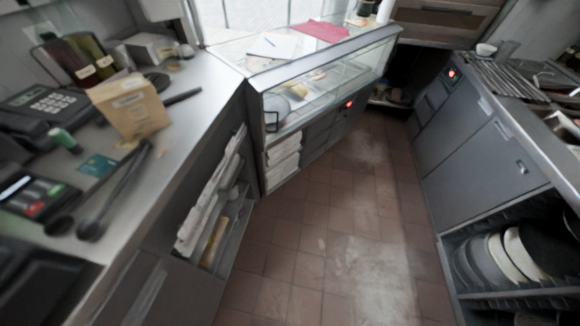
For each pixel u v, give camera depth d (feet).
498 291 3.015
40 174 1.265
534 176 2.727
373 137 6.976
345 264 4.283
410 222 4.972
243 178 3.974
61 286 0.894
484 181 3.469
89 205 1.253
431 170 4.971
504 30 4.527
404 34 5.259
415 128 6.117
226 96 2.106
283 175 4.959
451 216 4.054
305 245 4.508
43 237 1.117
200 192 2.019
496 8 4.382
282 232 4.682
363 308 3.791
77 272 0.954
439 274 4.226
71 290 0.963
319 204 5.199
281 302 3.806
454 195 4.082
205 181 2.081
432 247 4.590
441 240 4.217
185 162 1.550
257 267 4.178
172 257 1.739
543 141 2.780
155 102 1.566
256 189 4.570
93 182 1.363
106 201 1.194
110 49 2.096
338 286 4.012
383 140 6.898
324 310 3.749
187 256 2.291
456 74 4.679
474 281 3.466
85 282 0.987
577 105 3.680
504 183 3.118
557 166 2.475
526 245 2.767
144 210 1.246
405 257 4.422
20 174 1.255
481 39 4.933
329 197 5.350
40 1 1.763
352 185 5.629
